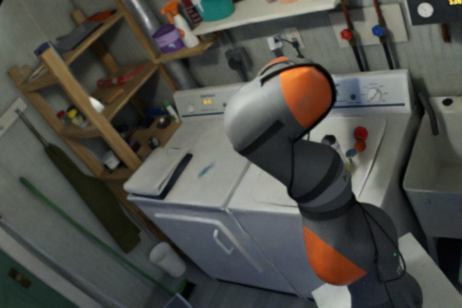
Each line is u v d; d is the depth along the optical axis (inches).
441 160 77.77
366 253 38.29
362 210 36.73
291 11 57.05
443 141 74.32
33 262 73.69
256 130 28.80
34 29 70.01
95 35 67.43
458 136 72.38
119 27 80.40
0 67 63.85
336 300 53.70
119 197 94.04
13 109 67.68
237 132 29.03
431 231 68.18
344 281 39.18
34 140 73.63
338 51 71.50
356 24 65.20
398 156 62.64
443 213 62.65
